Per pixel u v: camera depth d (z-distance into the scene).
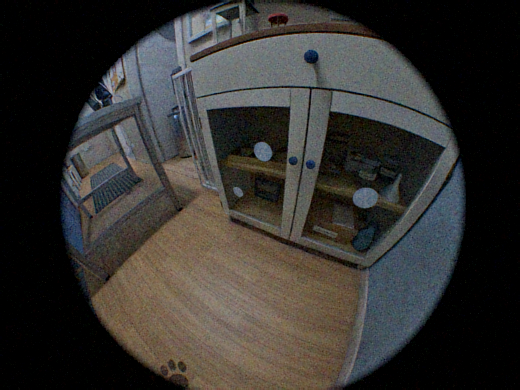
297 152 0.352
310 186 0.396
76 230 0.573
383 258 0.408
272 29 0.178
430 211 0.230
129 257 0.592
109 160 2.378
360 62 0.160
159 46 0.855
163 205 0.944
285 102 0.284
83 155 1.984
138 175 1.411
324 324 0.393
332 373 0.246
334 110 0.247
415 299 0.181
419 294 0.176
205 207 0.915
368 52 0.139
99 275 0.413
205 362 0.292
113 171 1.674
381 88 0.171
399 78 0.138
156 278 0.527
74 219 0.633
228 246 0.683
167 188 0.756
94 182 1.457
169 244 0.683
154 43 0.783
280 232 0.611
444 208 0.180
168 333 0.352
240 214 0.682
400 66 0.122
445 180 0.184
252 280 0.549
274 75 0.252
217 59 0.268
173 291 0.491
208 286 0.524
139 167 1.621
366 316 0.339
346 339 0.333
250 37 0.204
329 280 0.526
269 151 0.398
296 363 0.296
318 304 0.455
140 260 0.589
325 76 0.210
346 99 0.221
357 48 0.144
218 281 0.544
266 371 0.280
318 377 0.244
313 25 0.145
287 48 0.200
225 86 0.316
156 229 0.763
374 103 0.196
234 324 0.411
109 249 0.611
